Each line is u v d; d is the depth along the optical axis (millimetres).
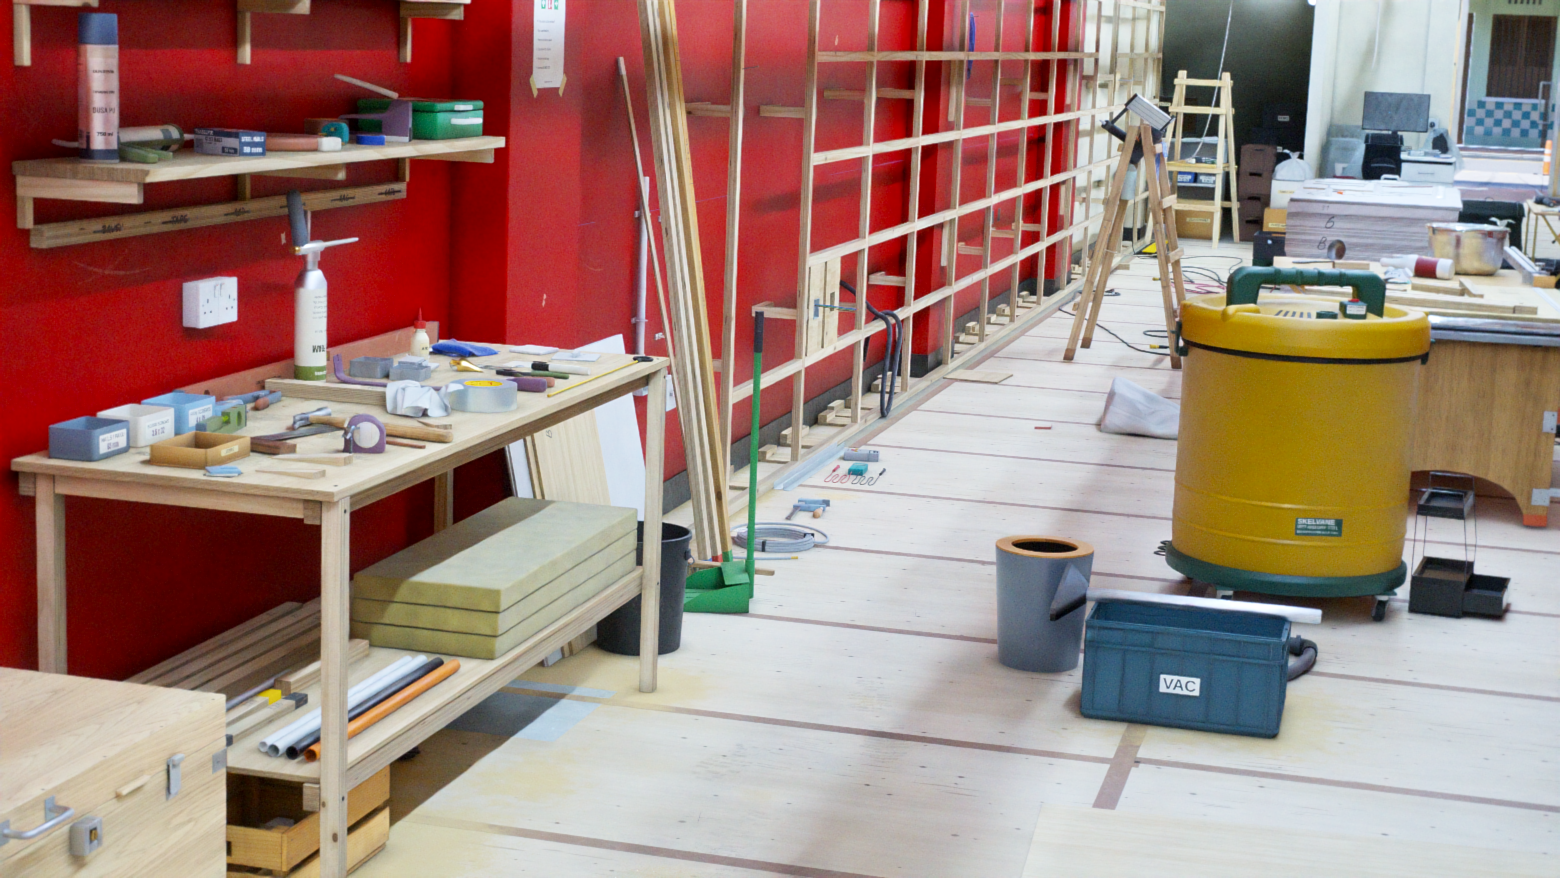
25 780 3303
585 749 5108
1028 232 14245
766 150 8414
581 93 6528
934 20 10542
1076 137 14830
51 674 3827
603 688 5580
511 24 5600
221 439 4078
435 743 5109
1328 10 18331
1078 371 11233
